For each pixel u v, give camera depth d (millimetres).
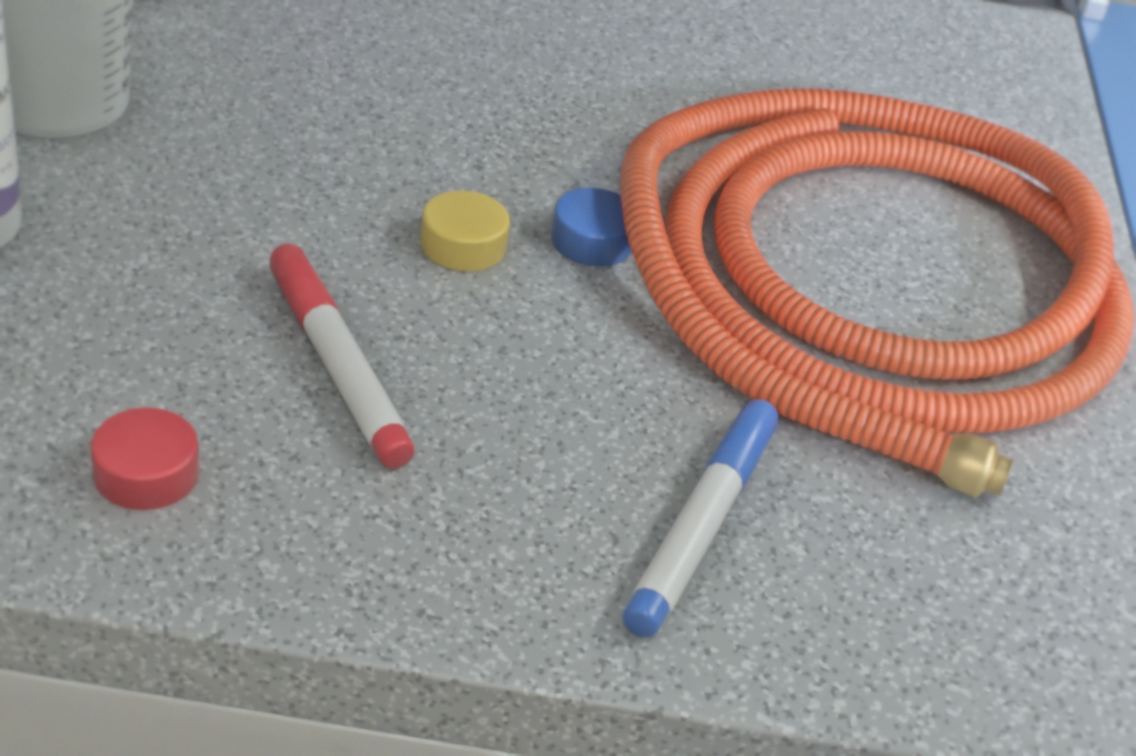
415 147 867
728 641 647
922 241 859
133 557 642
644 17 994
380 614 636
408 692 625
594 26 979
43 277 756
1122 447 759
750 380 741
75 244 776
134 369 719
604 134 897
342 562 653
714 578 670
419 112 891
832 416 727
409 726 638
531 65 939
